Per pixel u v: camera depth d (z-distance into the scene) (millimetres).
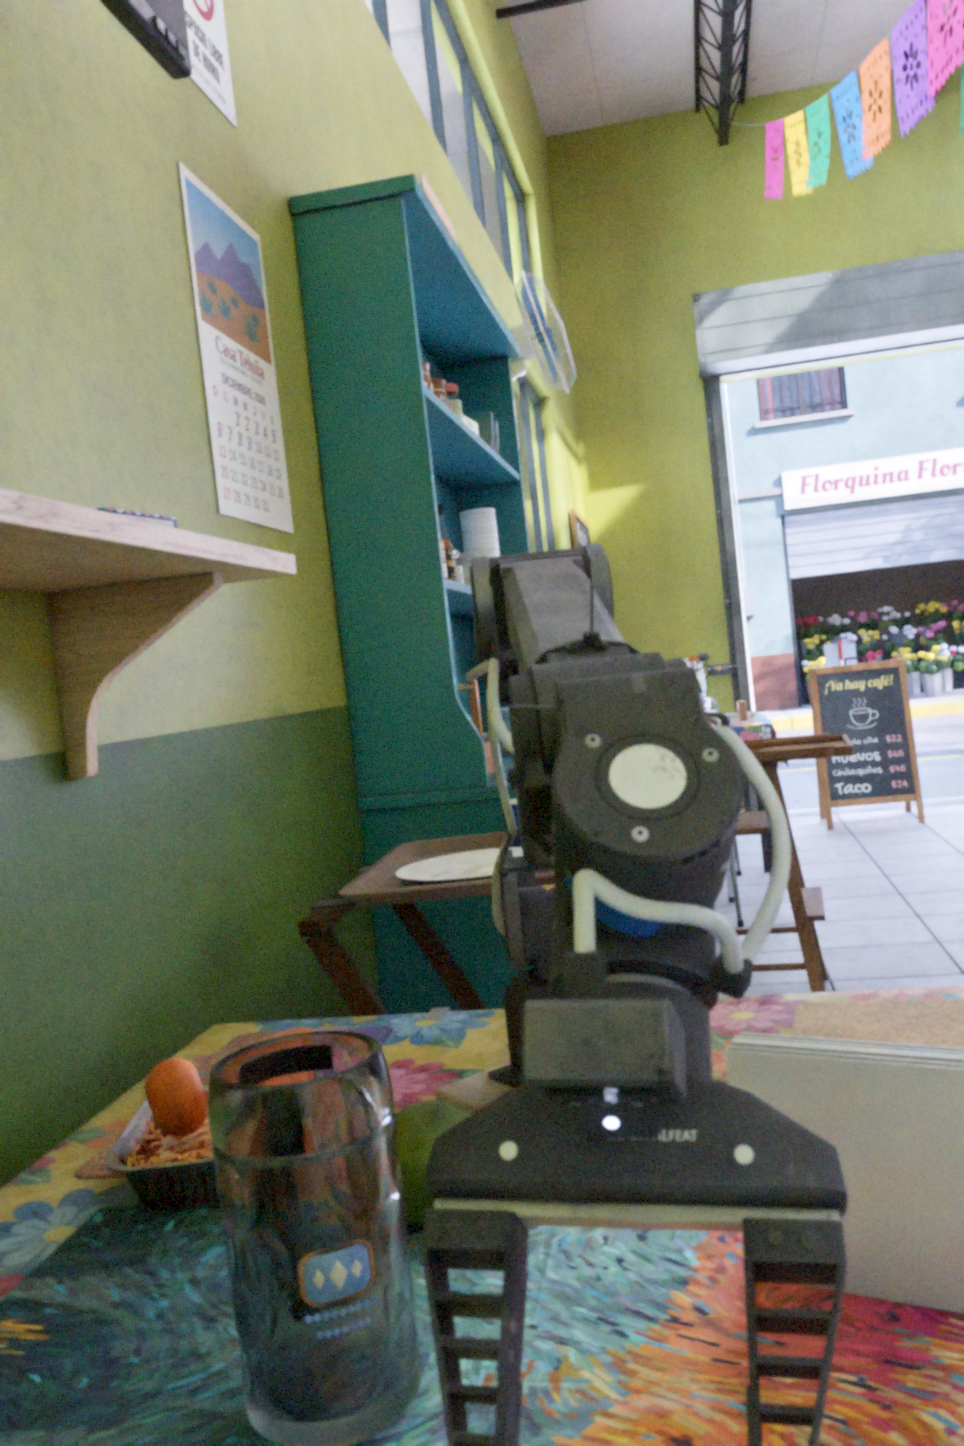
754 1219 351
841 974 3783
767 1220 350
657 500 7291
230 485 1685
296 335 2059
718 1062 957
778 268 7072
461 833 2111
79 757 1189
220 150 1784
